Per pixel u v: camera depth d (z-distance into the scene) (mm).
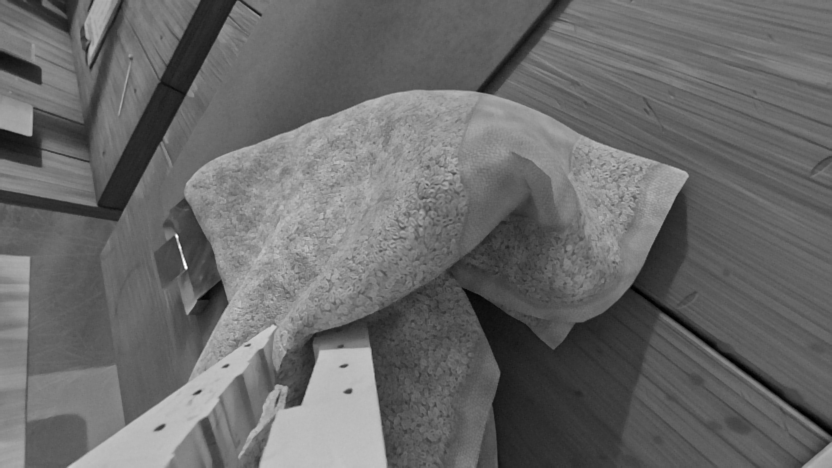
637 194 93
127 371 270
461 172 72
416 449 93
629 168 96
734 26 96
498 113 83
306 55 209
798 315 79
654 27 107
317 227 128
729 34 96
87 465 54
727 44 96
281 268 126
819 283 78
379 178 111
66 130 490
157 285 270
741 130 91
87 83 574
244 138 232
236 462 73
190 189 175
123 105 426
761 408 79
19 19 687
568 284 80
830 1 86
